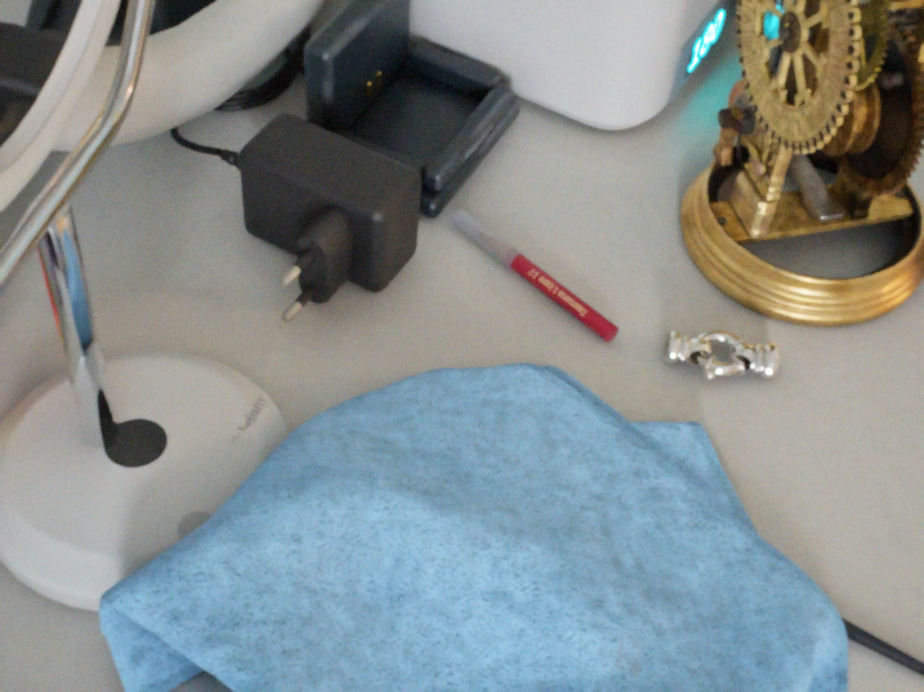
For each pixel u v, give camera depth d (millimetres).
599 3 540
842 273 549
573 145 589
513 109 585
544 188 569
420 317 516
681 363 511
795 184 582
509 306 523
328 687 378
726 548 445
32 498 427
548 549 415
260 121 583
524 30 568
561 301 520
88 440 436
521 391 472
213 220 542
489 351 508
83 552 417
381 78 575
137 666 402
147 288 515
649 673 402
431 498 418
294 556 395
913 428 499
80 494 427
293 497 404
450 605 407
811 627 424
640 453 464
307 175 498
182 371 464
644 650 405
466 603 407
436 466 437
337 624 391
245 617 379
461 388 469
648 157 587
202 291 517
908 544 465
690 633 417
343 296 520
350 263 508
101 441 435
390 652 400
